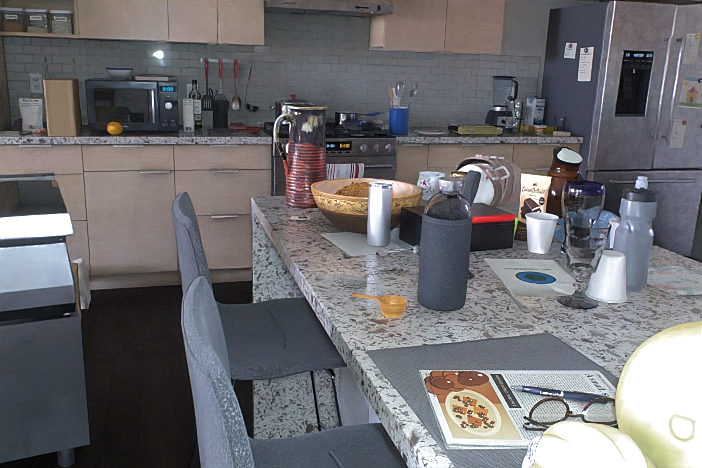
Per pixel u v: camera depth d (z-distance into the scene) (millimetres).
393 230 1788
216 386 763
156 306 3649
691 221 4641
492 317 1194
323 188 1855
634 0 4687
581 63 4393
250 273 4109
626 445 599
